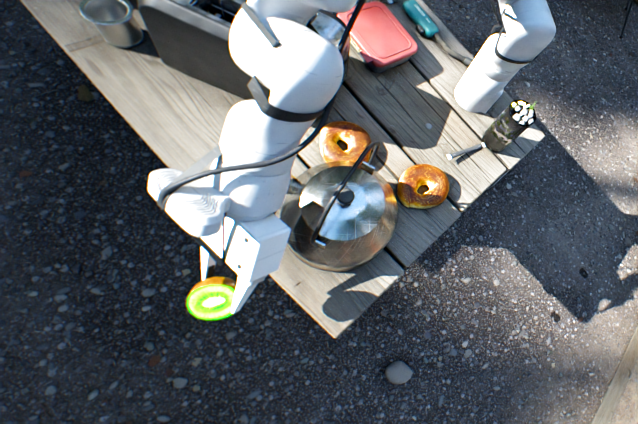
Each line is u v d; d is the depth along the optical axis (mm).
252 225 345
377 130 709
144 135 489
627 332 1747
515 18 616
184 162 507
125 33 491
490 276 1485
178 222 283
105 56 493
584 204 1921
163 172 296
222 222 300
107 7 482
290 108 301
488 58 705
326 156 615
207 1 474
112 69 493
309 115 324
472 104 826
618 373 1616
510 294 1501
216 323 941
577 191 1933
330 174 507
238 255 348
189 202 287
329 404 1015
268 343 992
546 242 1700
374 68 734
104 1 472
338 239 484
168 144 503
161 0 424
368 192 526
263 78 290
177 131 515
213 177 315
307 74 290
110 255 864
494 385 1309
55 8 476
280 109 294
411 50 765
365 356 1122
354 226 498
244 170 315
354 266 549
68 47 470
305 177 517
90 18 449
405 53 754
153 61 528
